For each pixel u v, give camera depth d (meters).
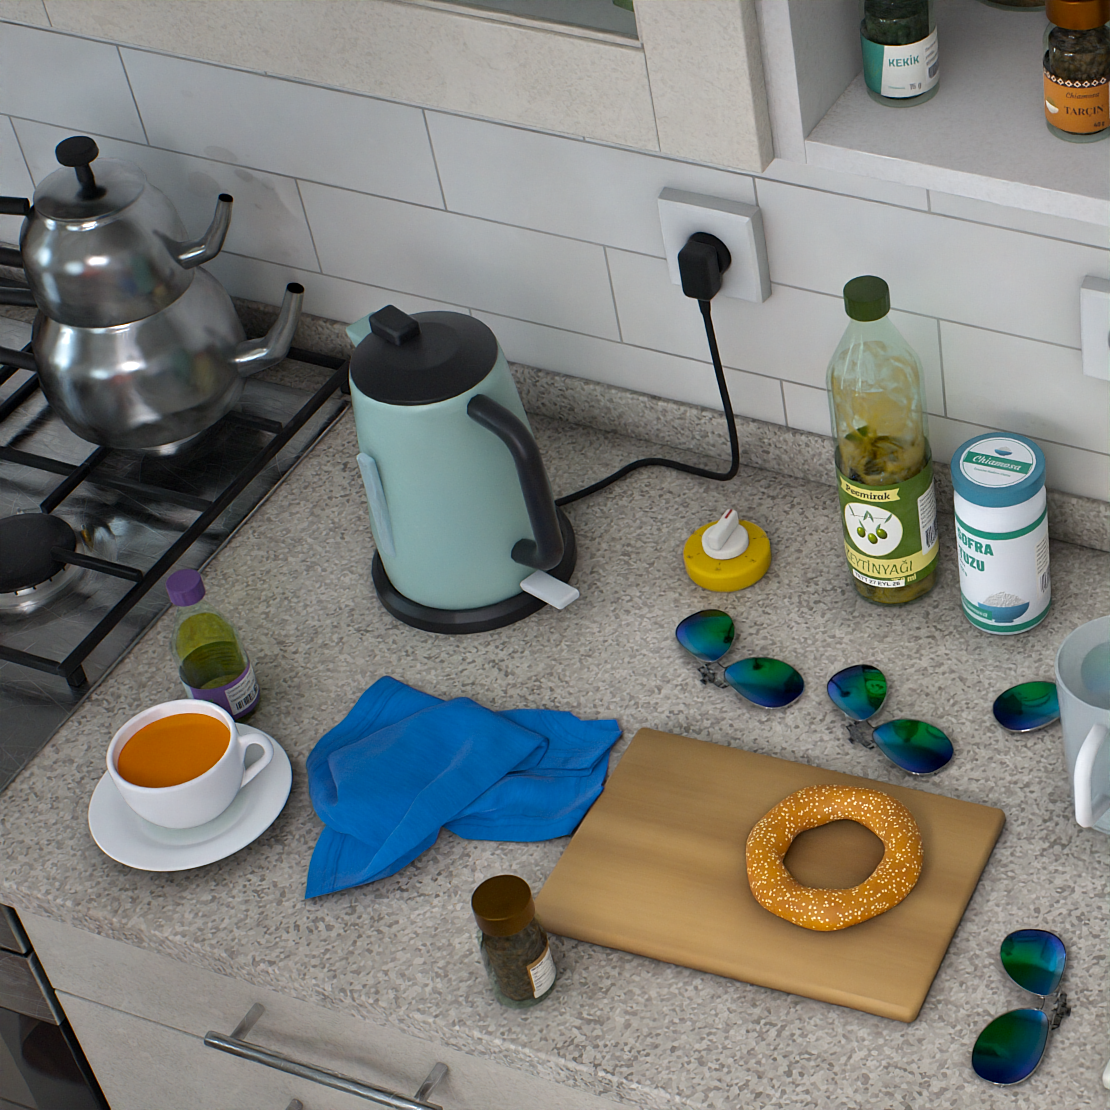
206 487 2.213
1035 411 2.062
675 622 2.082
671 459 2.230
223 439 2.258
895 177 1.552
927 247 1.989
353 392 1.976
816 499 2.187
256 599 2.115
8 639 2.083
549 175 2.087
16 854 1.921
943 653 2.049
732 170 2.011
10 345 2.365
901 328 2.056
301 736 2.001
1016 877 1.879
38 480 2.226
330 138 2.152
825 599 2.097
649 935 1.828
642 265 2.116
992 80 1.601
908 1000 1.781
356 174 2.170
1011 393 2.058
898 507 2.012
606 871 1.873
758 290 2.063
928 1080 1.751
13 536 2.141
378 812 1.909
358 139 2.141
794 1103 1.741
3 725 2.013
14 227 2.384
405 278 2.233
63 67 2.216
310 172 2.189
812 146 1.560
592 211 2.096
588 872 1.872
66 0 1.685
